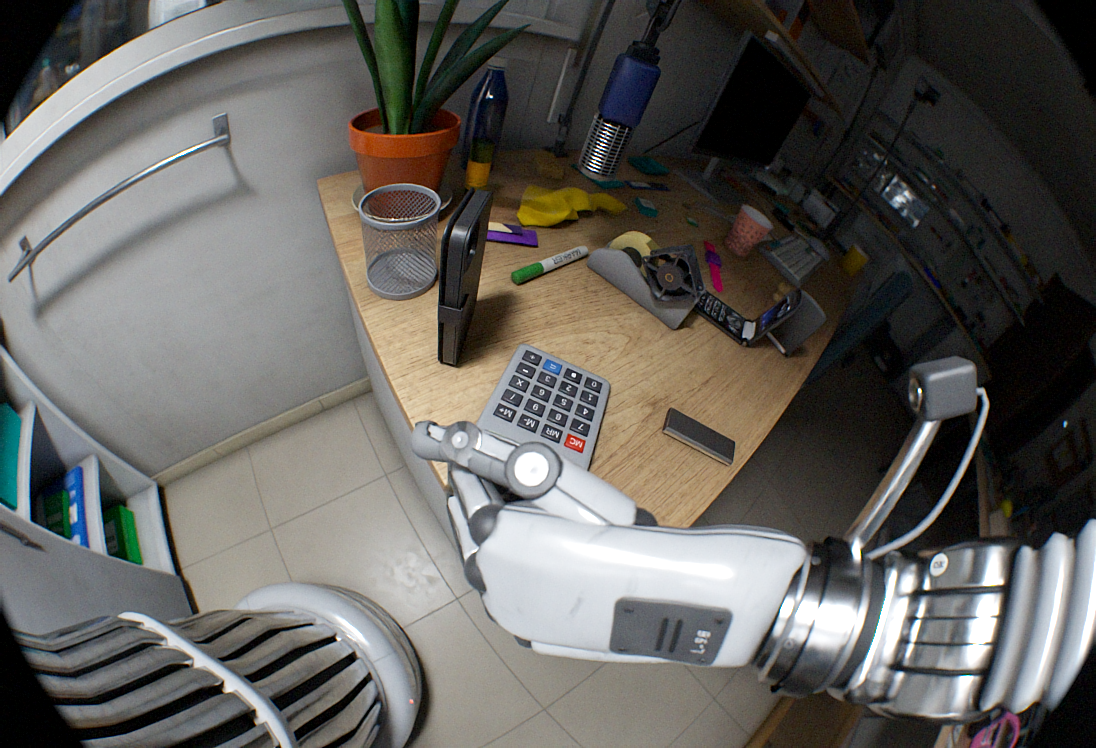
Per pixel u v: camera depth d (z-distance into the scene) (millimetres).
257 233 458
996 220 1014
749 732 632
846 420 1673
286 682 216
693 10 527
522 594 111
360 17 227
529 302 402
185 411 558
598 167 341
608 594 101
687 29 579
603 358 384
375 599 713
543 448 136
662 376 393
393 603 722
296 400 846
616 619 100
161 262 330
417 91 308
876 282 608
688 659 93
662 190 734
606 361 382
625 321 428
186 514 602
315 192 488
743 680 762
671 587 96
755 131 713
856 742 505
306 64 299
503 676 682
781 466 1327
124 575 242
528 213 488
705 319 482
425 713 563
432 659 663
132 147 166
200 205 335
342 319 764
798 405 1595
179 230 328
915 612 57
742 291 569
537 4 425
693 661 93
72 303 183
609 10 404
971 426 839
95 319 247
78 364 235
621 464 316
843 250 1093
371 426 982
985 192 1091
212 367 560
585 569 104
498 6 283
